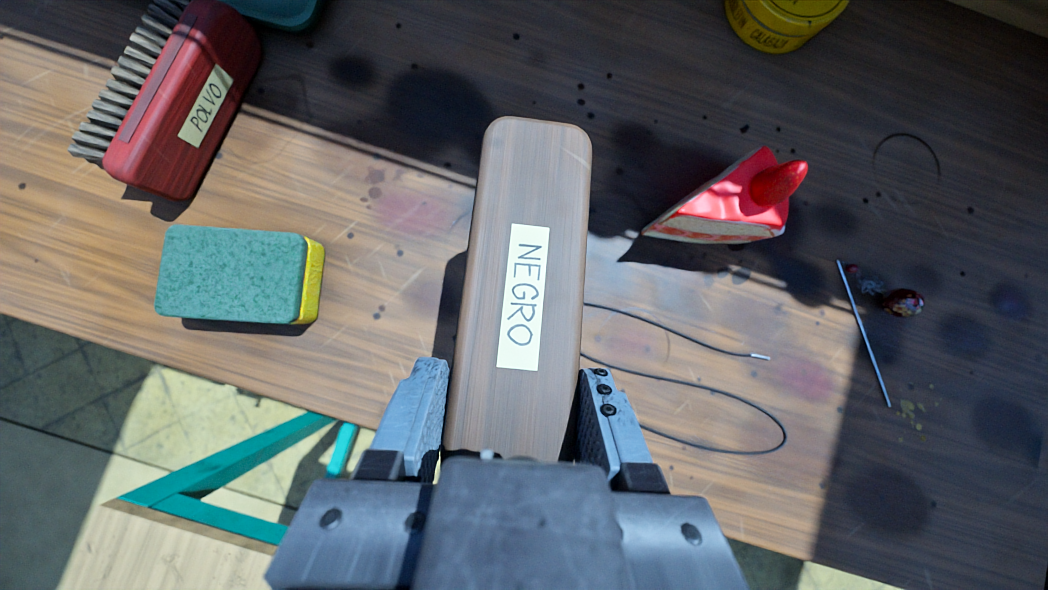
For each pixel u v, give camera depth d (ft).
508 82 0.943
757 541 0.877
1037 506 0.928
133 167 0.718
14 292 0.825
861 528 0.895
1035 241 0.997
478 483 0.190
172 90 0.733
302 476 3.145
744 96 0.981
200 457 3.108
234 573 1.015
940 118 1.013
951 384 0.944
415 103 0.922
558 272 0.458
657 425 0.887
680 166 0.951
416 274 0.885
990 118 1.023
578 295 0.456
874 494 0.905
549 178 0.484
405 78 0.926
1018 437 0.941
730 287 0.930
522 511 0.178
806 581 3.327
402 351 0.866
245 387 0.838
